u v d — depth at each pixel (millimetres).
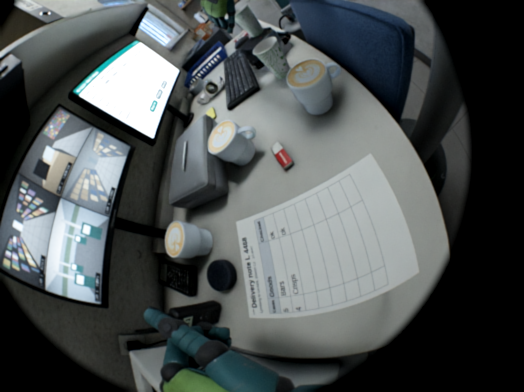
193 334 52
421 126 225
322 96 226
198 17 1670
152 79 590
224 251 299
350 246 145
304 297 149
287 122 330
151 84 573
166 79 668
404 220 95
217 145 334
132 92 477
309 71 229
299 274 177
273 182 296
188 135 478
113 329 173
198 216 409
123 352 127
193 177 356
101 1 774
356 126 206
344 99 239
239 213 320
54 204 182
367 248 123
